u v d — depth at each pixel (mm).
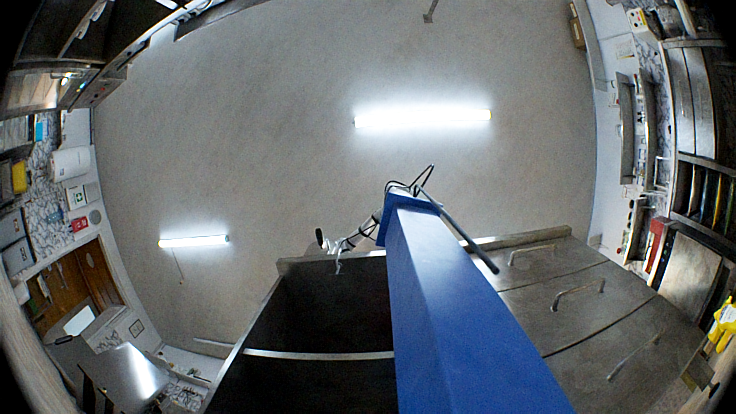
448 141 2052
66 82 389
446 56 1821
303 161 2115
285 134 2043
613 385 191
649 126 1023
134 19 469
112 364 741
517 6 1585
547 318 411
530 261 647
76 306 2148
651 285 875
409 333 224
